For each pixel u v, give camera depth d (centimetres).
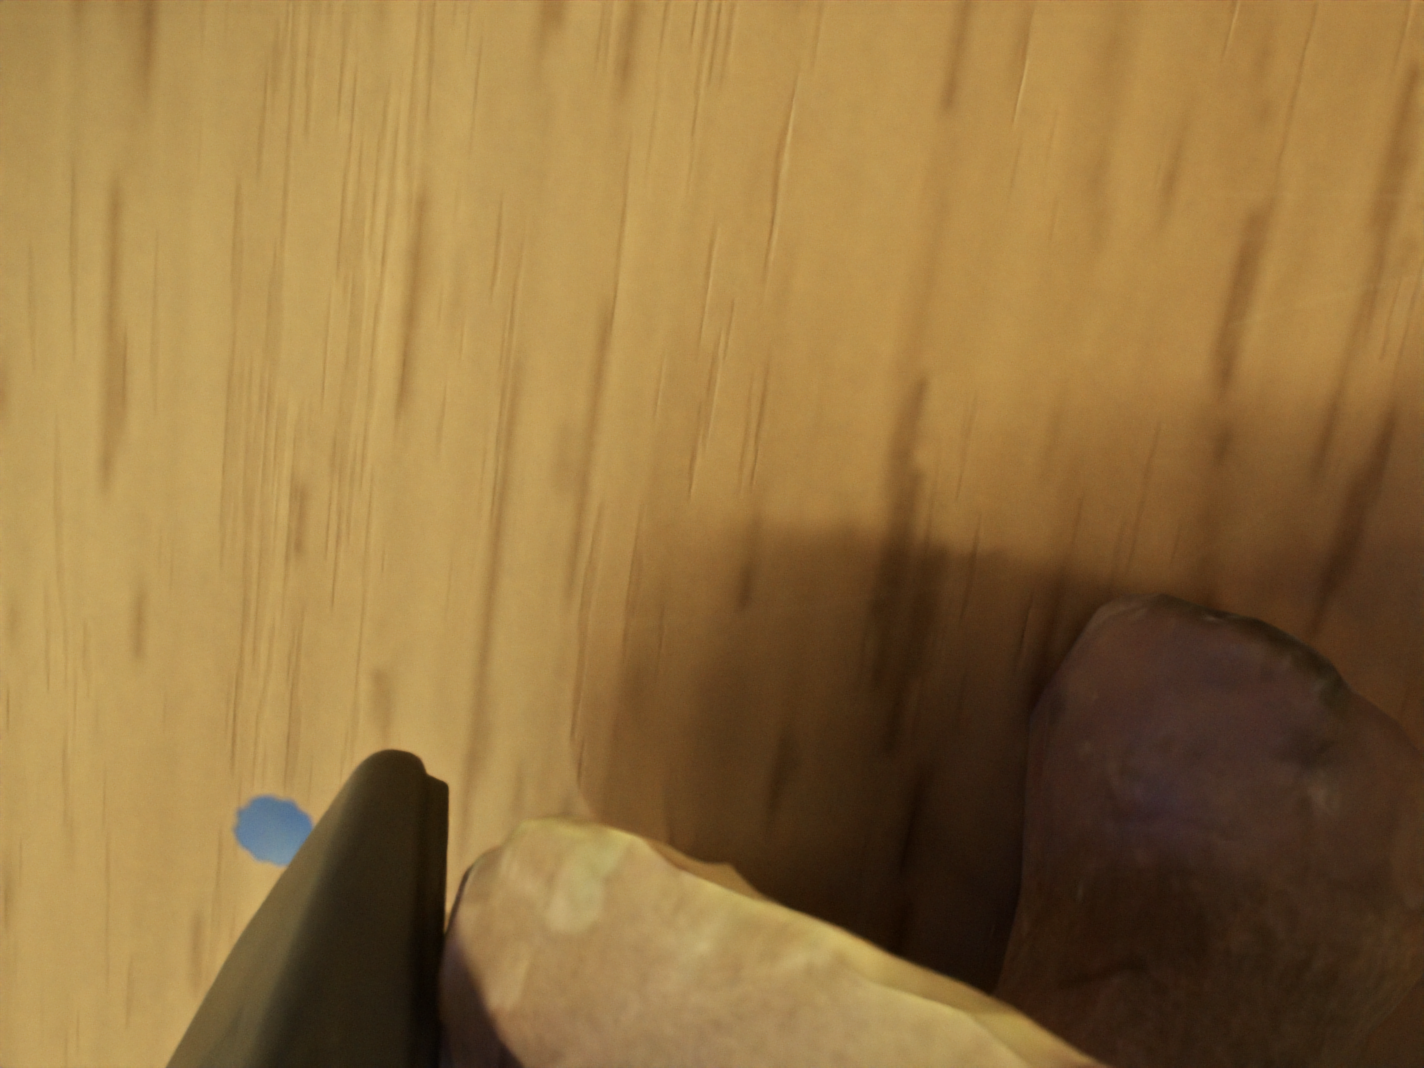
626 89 8.7
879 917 10.2
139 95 8.9
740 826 10.1
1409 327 8.9
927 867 10.1
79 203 9.1
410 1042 6.7
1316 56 8.5
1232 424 9.1
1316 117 8.5
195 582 9.8
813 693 9.8
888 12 8.5
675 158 8.8
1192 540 9.3
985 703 9.7
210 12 8.7
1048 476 9.3
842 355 9.1
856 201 8.8
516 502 9.5
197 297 9.2
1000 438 9.2
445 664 9.9
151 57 8.8
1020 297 8.9
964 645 9.6
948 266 8.9
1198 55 8.5
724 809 10.1
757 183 8.8
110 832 10.4
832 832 10.1
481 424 9.4
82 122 9.0
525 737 10.0
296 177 9.0
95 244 9.2
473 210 9.0
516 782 10.1
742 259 9.0
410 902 7.2
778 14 8.6
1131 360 9.0
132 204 9.1
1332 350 8.9
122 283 9.2
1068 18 8.5
